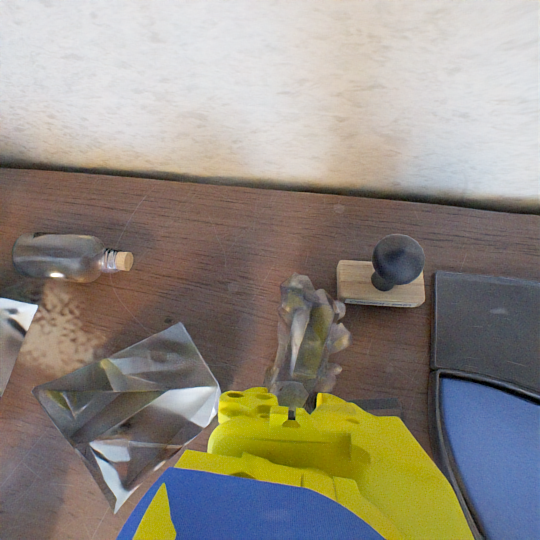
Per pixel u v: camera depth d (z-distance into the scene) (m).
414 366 0.218
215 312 0.261
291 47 0.203
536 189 0.255
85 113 0.300
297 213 0.290
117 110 0.288
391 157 0.267
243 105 0.253
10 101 0.304
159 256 0.292
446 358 0.213
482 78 0.184
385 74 0.203
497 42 0.167
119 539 0.062
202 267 0.281
